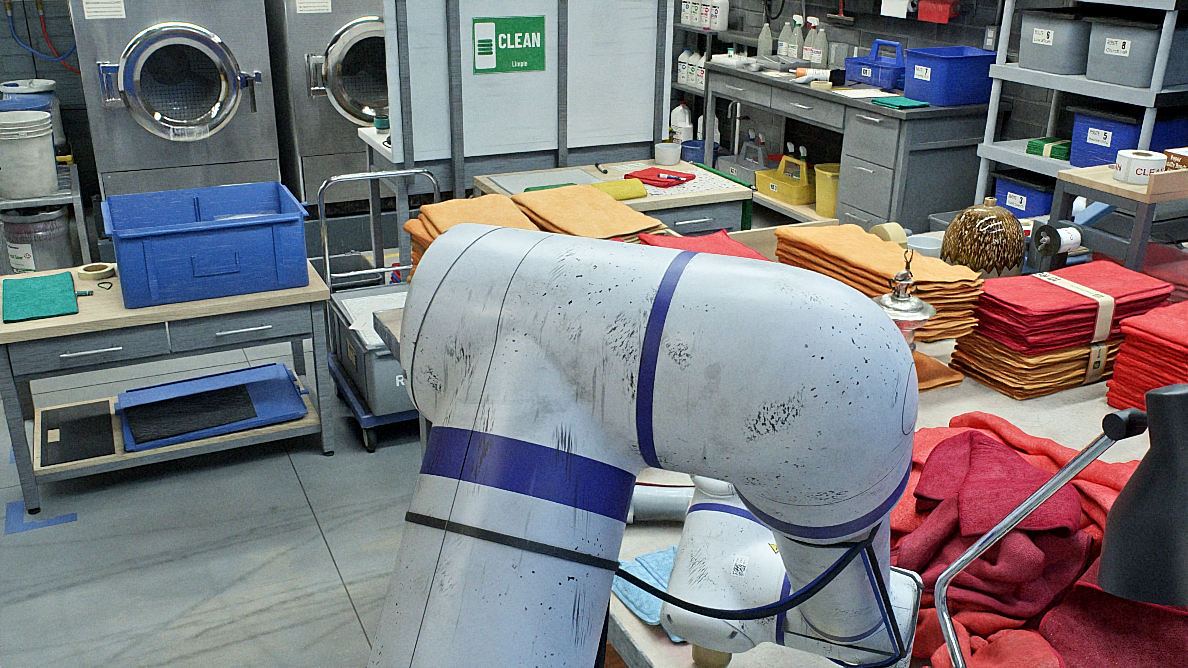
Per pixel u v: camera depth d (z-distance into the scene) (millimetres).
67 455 3352
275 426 3566
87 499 3381
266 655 2695
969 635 1249
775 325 507
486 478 530
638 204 3791
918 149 5130
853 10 6039
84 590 2937
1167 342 1887
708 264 544
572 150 4369
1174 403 744
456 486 535
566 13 4092
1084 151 4415
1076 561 1249
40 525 3237
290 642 2743
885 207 5248
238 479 3511
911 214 5304
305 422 3602
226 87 5196
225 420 3539
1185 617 1138
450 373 564
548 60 4147
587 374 534
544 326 542
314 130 5494
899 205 5195
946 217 5309
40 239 5090
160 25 4983
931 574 1289
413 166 4039
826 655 1033
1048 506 1258
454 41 3914
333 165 5602
